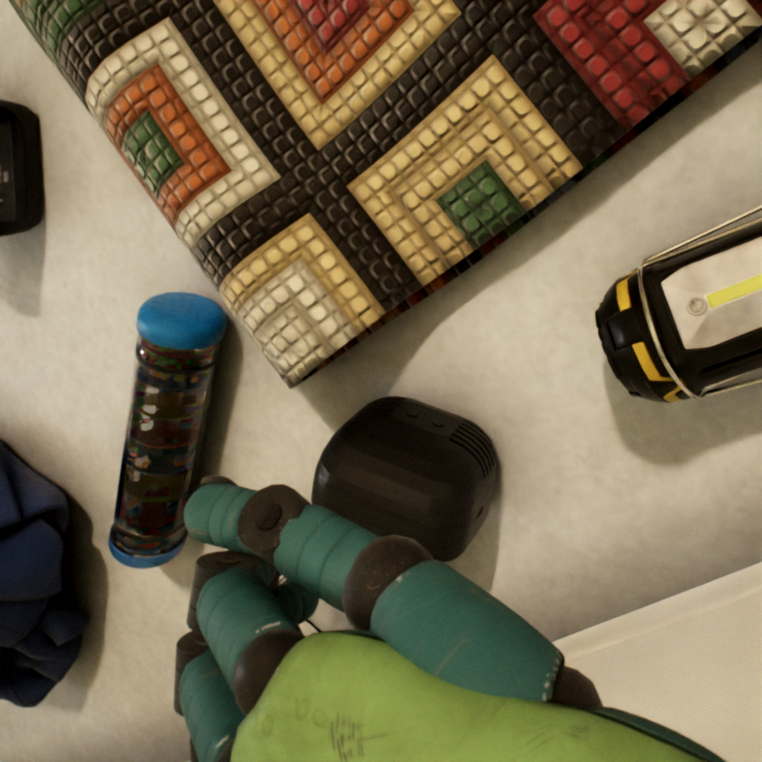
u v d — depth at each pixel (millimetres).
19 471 530
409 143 337
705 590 334
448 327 387
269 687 129
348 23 334
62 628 537
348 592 146
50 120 447
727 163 312
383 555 148
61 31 354
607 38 292
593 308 354
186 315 406
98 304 479
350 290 353
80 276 478
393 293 354
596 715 117
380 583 144
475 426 382
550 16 298
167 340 394
